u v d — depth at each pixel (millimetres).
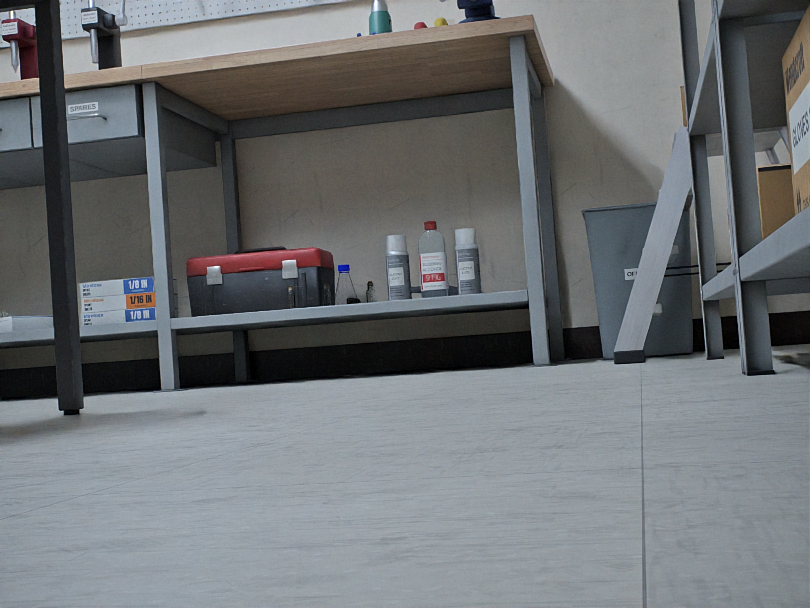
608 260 3150
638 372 1986
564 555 359
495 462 654
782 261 1125
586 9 3592
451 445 787
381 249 3707
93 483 700
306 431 1046
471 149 3655
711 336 2477
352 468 678
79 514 551
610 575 324
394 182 3704
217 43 3839
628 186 3553
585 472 575
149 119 3172
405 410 1286
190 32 3859
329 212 3746
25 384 3945
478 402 1348
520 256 3615
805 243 938
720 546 355
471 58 3173
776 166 1819
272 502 544
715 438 703
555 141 3602
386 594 320
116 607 328
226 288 3294
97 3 3908
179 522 498
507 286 3621
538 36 3059
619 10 3571
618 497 478
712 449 640
